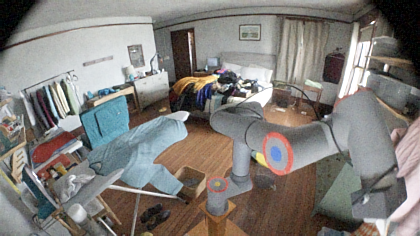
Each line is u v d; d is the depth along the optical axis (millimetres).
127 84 3390
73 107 2366
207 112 2986
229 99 2533
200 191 1807
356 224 1131
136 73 3699
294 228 1362
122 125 1955
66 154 1260
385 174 134
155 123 1266
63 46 2139
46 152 1345
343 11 1954
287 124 3081
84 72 2759
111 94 3090
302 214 1471
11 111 1712
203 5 3020
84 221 532
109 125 1750
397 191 149
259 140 318
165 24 4484
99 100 2855
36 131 2253
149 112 3980
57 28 1868
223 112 549
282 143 243
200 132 2935
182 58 4917
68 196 655
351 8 1664
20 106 1841
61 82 2265
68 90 2190
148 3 2416
